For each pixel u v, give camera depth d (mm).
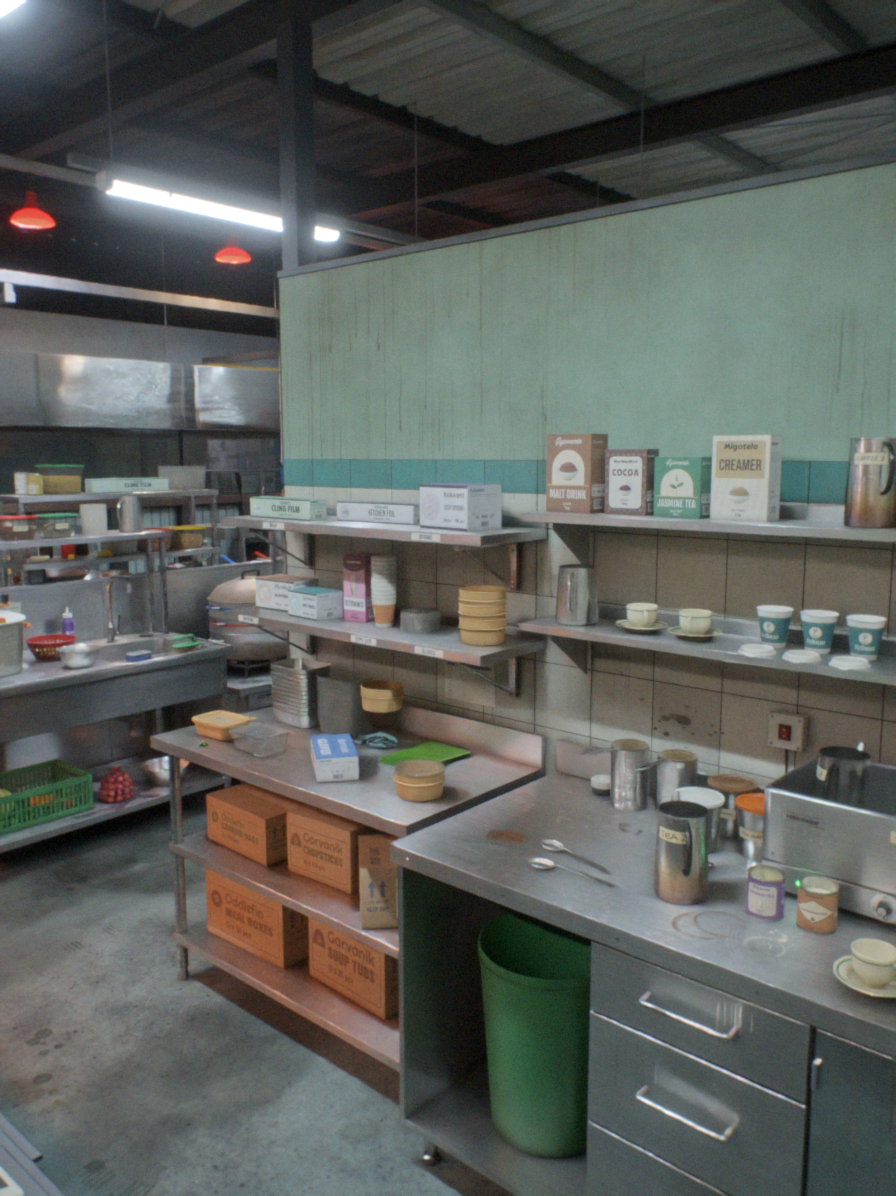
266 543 9639
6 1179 1045
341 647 3464
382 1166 2467
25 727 4118
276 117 4977
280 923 3075
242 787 3358
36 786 4623
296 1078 2815
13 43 4075
